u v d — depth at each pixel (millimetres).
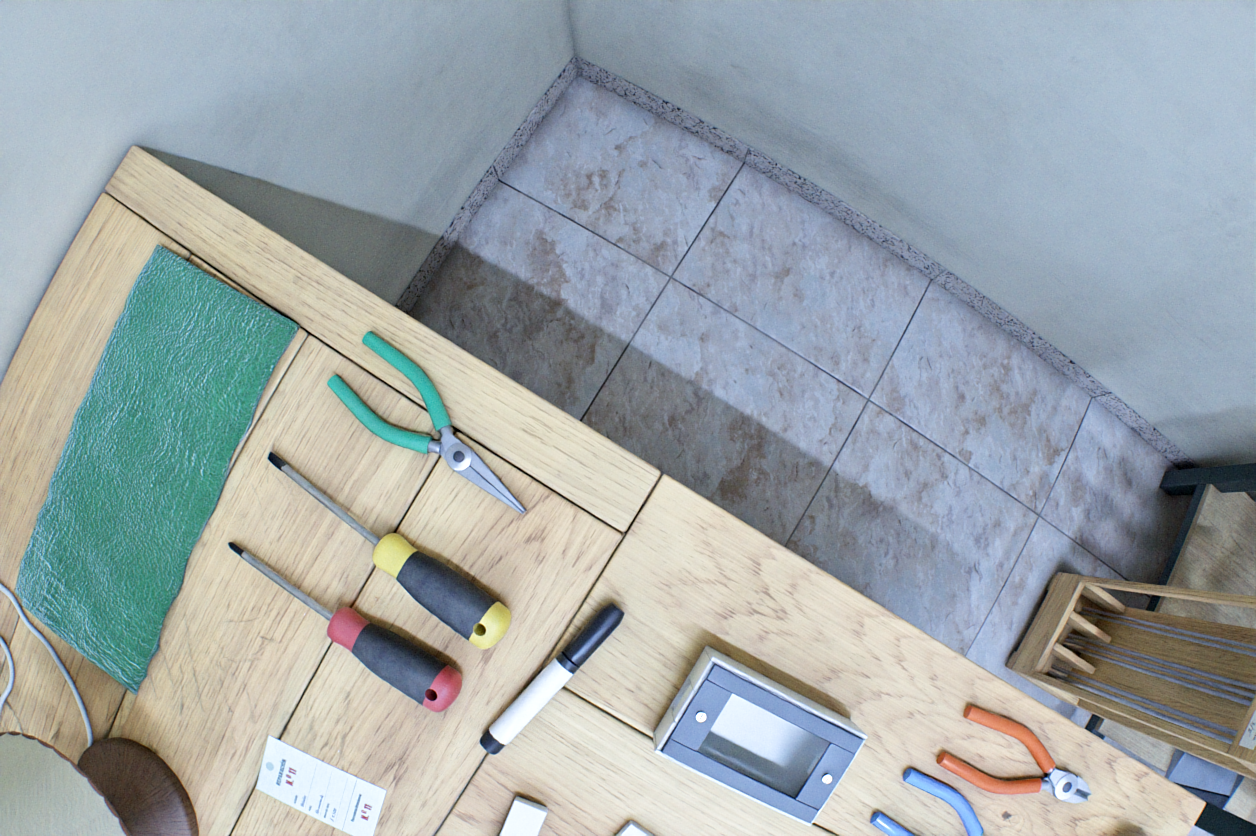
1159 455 1412
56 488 524
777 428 1422
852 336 1437
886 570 1397
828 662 524
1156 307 1014
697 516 534
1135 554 1393
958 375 1429
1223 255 798
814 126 1205
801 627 526
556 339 1439
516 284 1449
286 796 515
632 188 1465
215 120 660
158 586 525
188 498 527
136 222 558
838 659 524
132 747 506
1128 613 1241
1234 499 1215
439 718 522
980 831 499
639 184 1465
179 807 499
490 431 540
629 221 1459
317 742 520
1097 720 1200
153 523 527
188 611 529
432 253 1382
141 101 548
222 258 553
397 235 1217
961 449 1416
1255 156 617
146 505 528
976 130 953
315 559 532
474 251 1455
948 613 1388
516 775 518
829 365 1432
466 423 540
